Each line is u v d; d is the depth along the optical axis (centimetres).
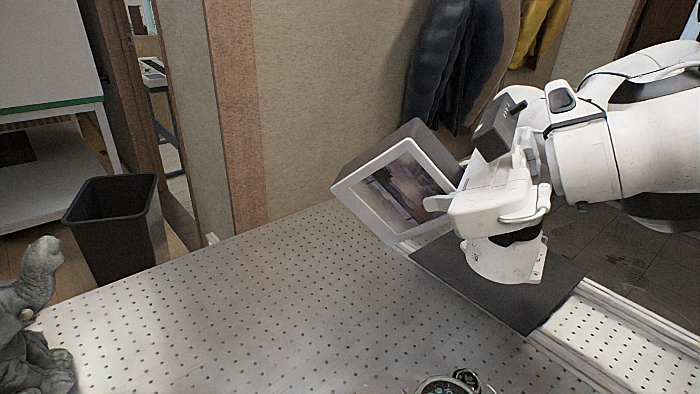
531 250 78.5
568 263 88.3
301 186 152.6
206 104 123.6
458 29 149.2
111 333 70.5
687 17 217.1
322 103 142.2
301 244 96.0
